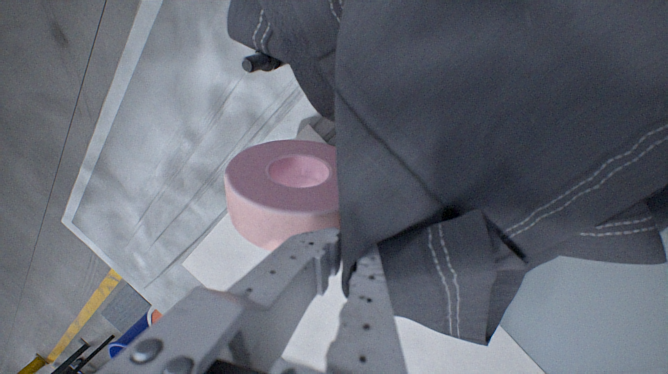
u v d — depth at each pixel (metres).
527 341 0.215
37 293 3.436
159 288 0.371
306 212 0.144
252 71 0.166
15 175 2.329
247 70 0.166
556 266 0.182
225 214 0.265
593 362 0.204
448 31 0.111
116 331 3.119
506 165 0.127
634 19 0.109
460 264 0.125
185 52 0.203
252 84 0.197
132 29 0.210
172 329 0.082
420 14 0.110
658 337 0.180
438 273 0.128
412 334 0.252
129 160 0.277
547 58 0.115
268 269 0.114
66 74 1.613
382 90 0.117
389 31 0.113
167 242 0.318
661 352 0.184
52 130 1.891
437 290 0.138
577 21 0.111
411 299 0.142
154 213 0.302
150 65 0.219
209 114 0.221
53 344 4.203
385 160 0.118
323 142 0.197
